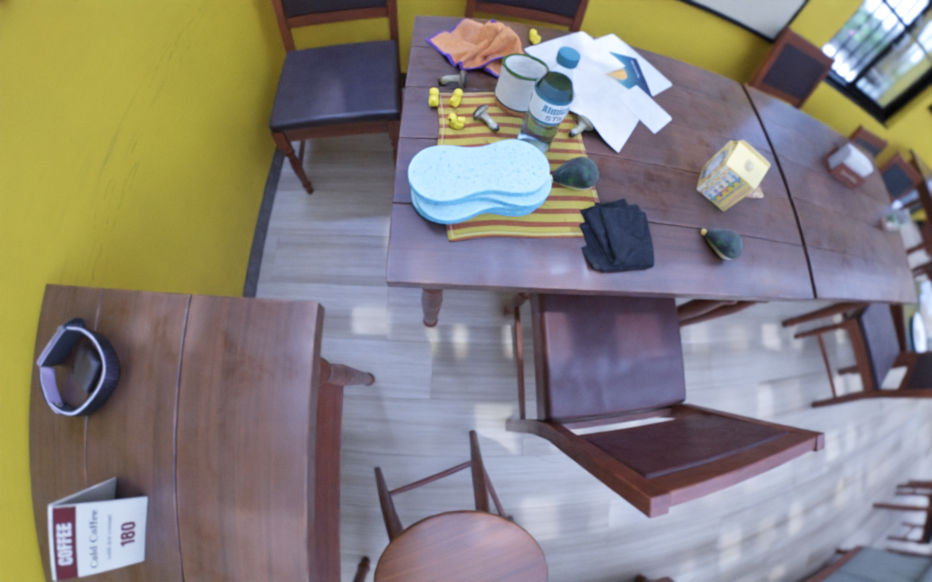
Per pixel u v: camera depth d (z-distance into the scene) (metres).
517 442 1.192
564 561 1.064
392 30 1.077
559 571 1.052
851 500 1.062
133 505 0.286
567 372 0.814
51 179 0.382
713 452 0.446
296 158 1.191
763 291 0.573
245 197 1.166
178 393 0.353
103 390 0.324
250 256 1.234
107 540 0.237
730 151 0.533
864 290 0.597
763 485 1.133
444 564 0.532
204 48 0.757
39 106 0.316
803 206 0.649
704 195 0.623
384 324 1.290
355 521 1.089
